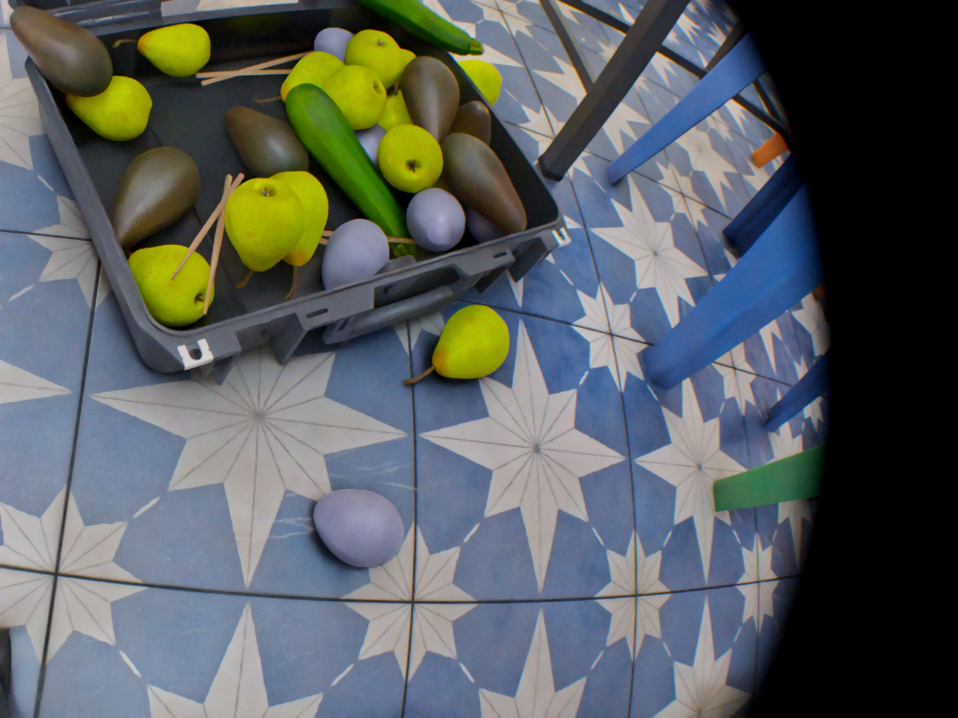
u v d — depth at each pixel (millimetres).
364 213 612
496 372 579
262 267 548
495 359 527
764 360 589
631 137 735
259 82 708
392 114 637
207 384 574
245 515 531
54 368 579
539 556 508
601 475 535
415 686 470
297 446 553
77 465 547
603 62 808
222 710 470
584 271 630
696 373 580
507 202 530
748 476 462
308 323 503
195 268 534
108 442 554
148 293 542
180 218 635
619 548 505
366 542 467
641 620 473
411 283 547
